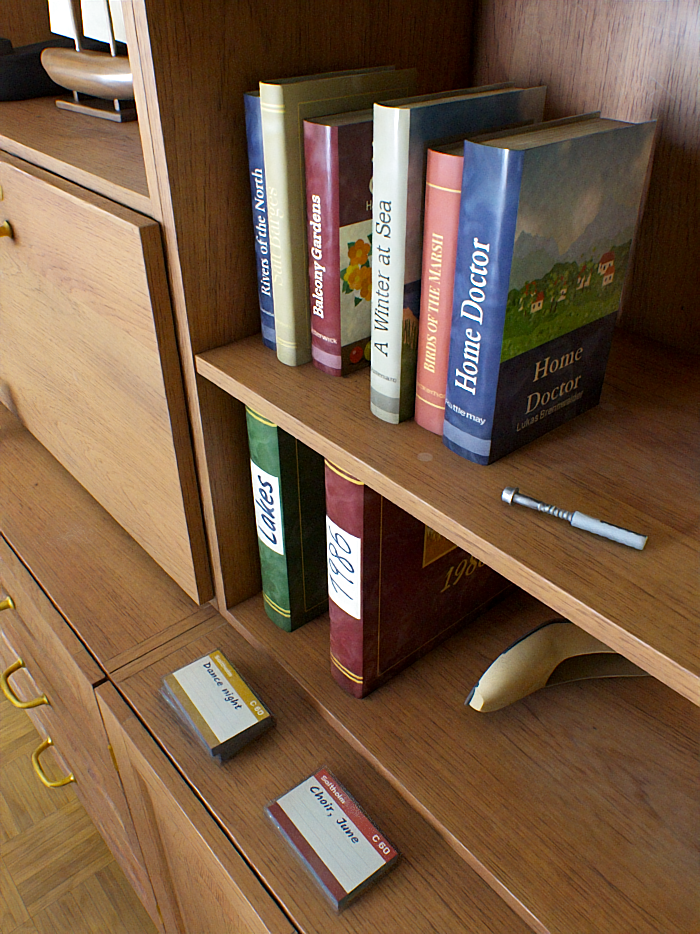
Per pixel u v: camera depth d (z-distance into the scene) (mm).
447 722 750
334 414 607
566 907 606
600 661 804
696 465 545
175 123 593
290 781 719
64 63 965
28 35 1114
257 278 683
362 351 663
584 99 682
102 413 887
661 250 680
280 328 664
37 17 1112
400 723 750
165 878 948
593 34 654
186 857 777
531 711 760
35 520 1048
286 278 632
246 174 652
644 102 642
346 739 753
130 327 725
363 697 774
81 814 1442
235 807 698
